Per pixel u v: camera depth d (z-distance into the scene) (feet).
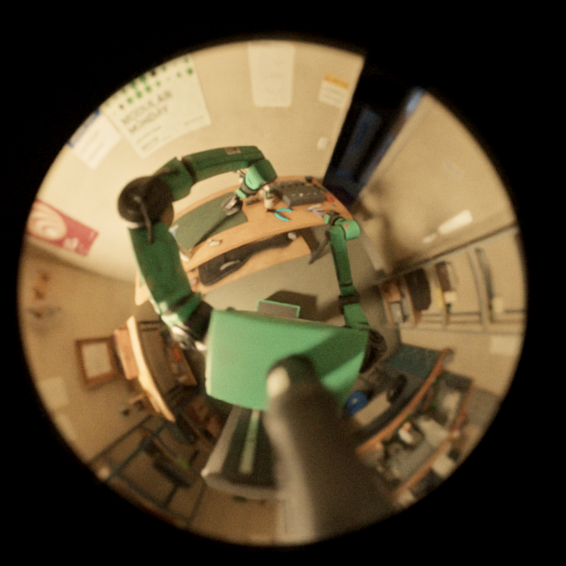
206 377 3.574
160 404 1.105
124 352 1.052
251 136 0.747
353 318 0.886
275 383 0.279
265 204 1.519
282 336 0.435
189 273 3.635
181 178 0.266
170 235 0.355
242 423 0.303
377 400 2.558
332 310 4.078
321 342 0.428
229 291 4.207
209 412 2.704
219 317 0.446
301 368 0.317
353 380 0.385
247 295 4.181
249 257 3.522
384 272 4.108
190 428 1.449
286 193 1.436
